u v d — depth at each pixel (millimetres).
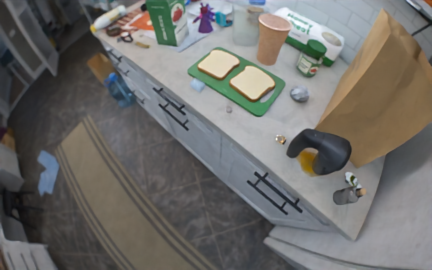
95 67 1631
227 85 494
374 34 241
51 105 1734
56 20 2503
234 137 436
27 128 1617
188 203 1224
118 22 746
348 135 352
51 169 1339
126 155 1399
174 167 1343
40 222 1105
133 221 1166
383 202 311
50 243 1023
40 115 1684
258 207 1018
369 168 375
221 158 762
